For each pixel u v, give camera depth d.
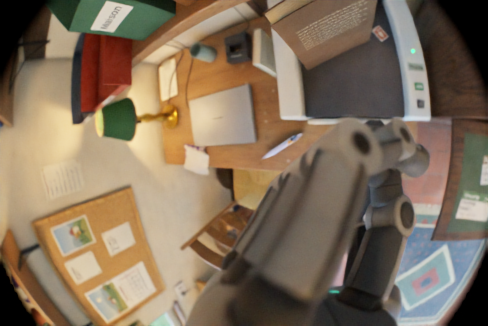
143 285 0.877
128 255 0.821
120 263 0.772
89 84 0.369
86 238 0.624
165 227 1.069
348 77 0.340
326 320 0.055
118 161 0.797
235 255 0.096
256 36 0.416
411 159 0.068
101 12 0.127
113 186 0.777
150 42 0.232
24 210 0.366
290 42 0.242
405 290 0.999
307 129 0.576
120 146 0.802
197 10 0.172
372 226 0.099
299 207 0.056
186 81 0.809
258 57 0.431
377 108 0.323
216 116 0.733
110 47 0.226
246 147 0.719
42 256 0.409
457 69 0.186
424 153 0.067
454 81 0.218
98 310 0.587
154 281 0.954
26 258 0.327
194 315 0.054
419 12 0.253
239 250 0.098
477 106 0.142
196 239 0.907
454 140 0.291
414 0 0.226
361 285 0.072
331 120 0.400
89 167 0.663
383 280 0.067
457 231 0.302
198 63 0.746
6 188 0.288
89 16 0.122
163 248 1.048
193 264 1.283
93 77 0.375
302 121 0.579
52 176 0.500
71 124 0.565
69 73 0.504
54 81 0.449
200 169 0.886
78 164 0.612
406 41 0.213
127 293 0.773
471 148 0.248
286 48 0.363
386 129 0.068
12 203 0.312
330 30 0.227
